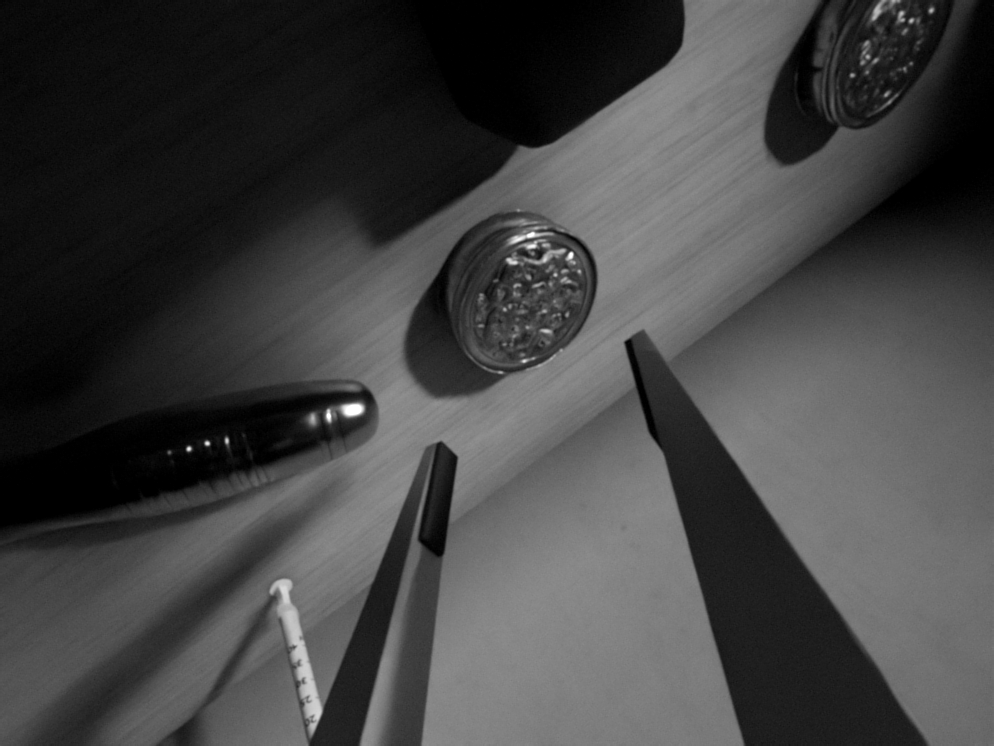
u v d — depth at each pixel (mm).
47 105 111
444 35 120
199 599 206
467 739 213
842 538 208
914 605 188
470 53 114
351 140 141
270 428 147
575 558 241
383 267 166
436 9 115
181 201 131
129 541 177
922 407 226
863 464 221
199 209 133
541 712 209
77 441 140
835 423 235
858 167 252
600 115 172
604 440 272
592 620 223
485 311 172
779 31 187
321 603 243
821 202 254
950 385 228
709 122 195
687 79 180
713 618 65
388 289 171
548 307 182
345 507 216
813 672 55
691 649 204
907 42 193
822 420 238
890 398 233
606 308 224
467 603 247
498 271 166
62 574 172
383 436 205
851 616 192
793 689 55
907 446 219
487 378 214
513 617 235
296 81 128
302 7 121
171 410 146
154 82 116
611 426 275
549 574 241
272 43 122
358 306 169
